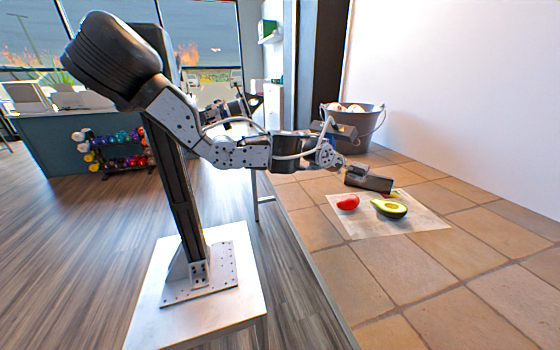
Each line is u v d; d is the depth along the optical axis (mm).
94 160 2496
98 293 1150
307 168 483
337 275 432
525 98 596
